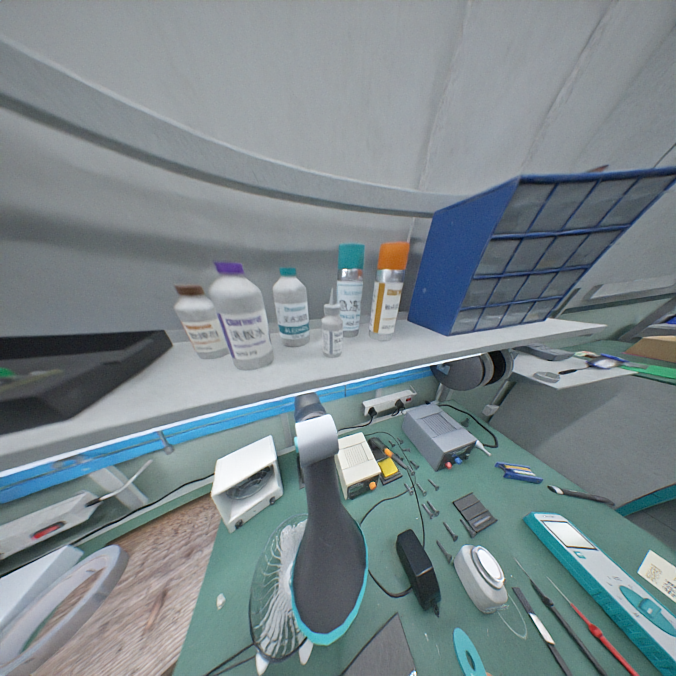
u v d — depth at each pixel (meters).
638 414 1.009
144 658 0.420
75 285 0.371
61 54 0.297
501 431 1.472
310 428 0.334
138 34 0.303
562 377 0.815
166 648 0.422
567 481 0.689
